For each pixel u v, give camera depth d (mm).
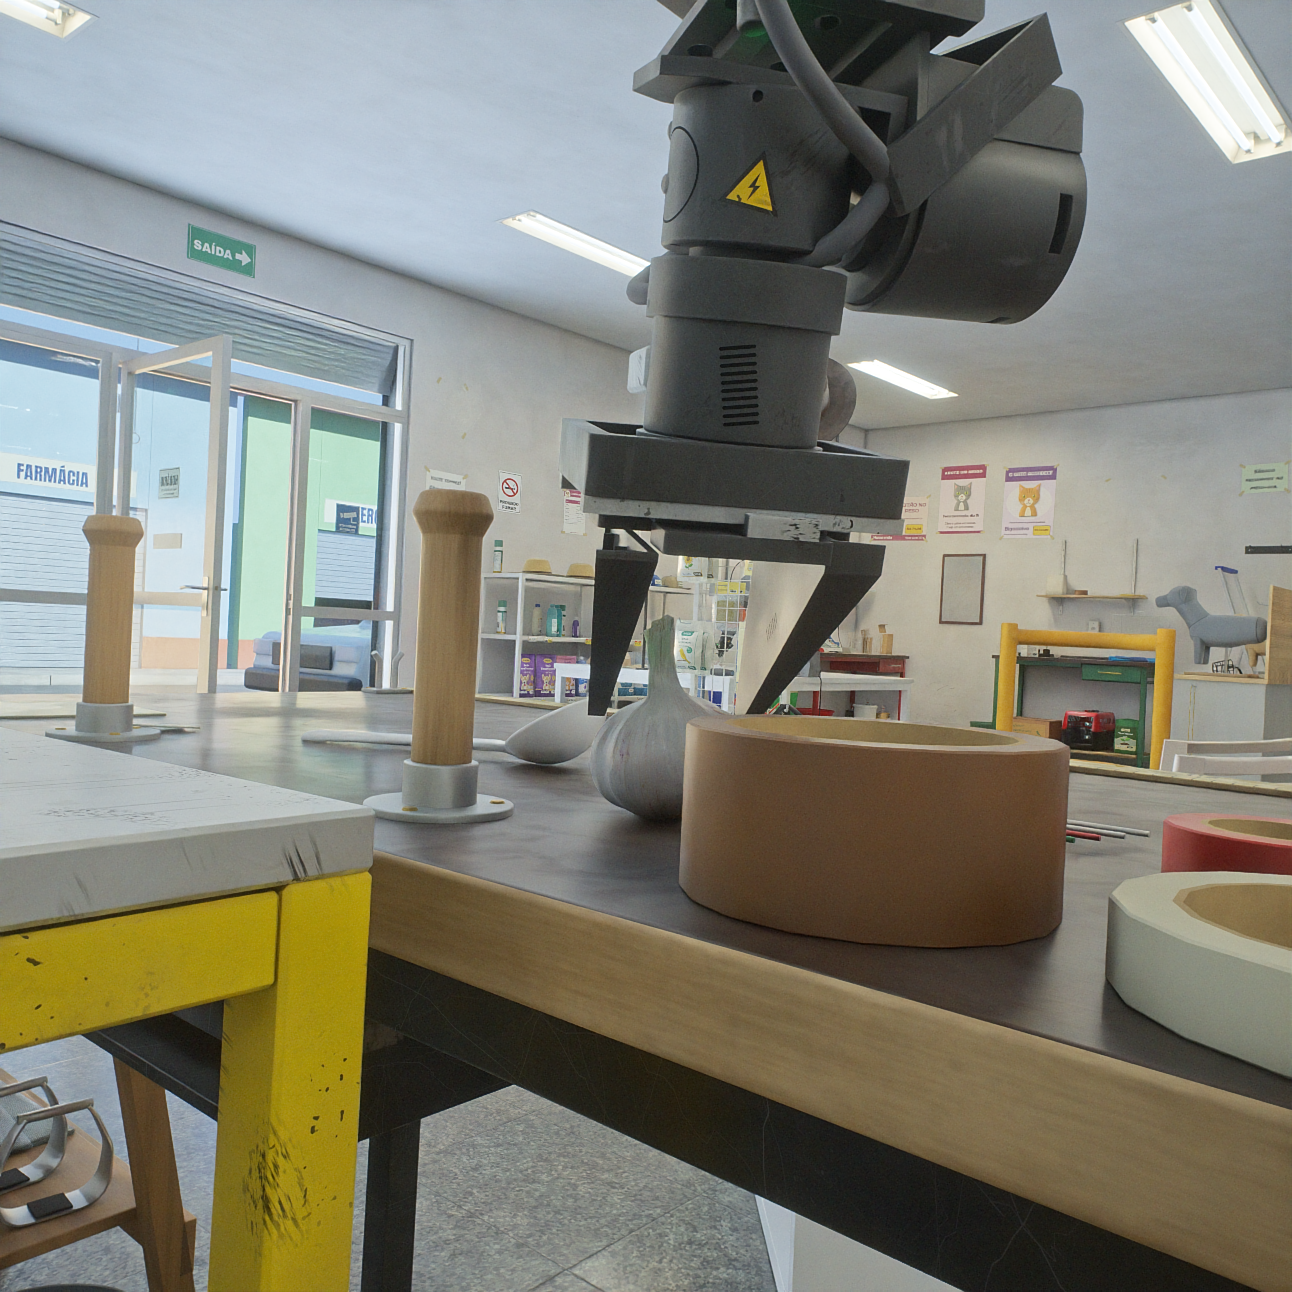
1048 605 9319
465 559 398
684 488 328
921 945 253
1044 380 8302
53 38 4064
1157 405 8802
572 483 350
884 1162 244
